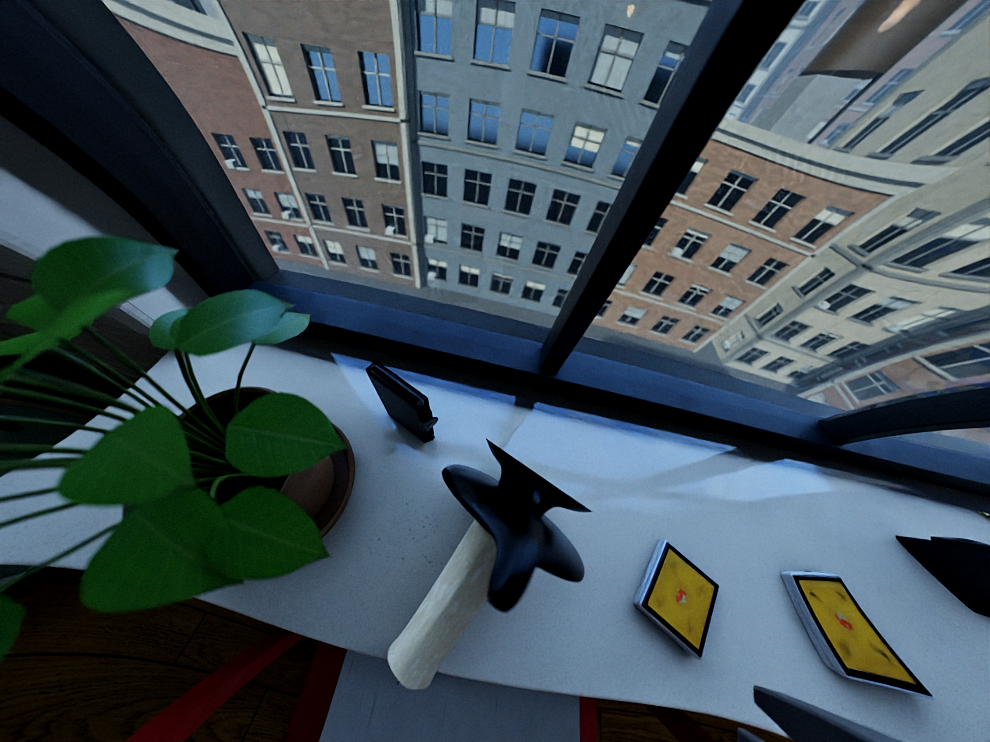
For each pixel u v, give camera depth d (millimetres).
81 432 226
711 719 663
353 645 178
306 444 114
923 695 199
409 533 231
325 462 216
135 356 368
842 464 341
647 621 211
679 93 109
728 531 265
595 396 328
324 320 315
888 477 339
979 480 318
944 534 299
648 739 626
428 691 448
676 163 125
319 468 198
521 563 98
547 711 451
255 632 643
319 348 331
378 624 188
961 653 229
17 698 556
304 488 165
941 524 306
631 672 188
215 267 278
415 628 164
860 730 109
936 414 247
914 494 328
